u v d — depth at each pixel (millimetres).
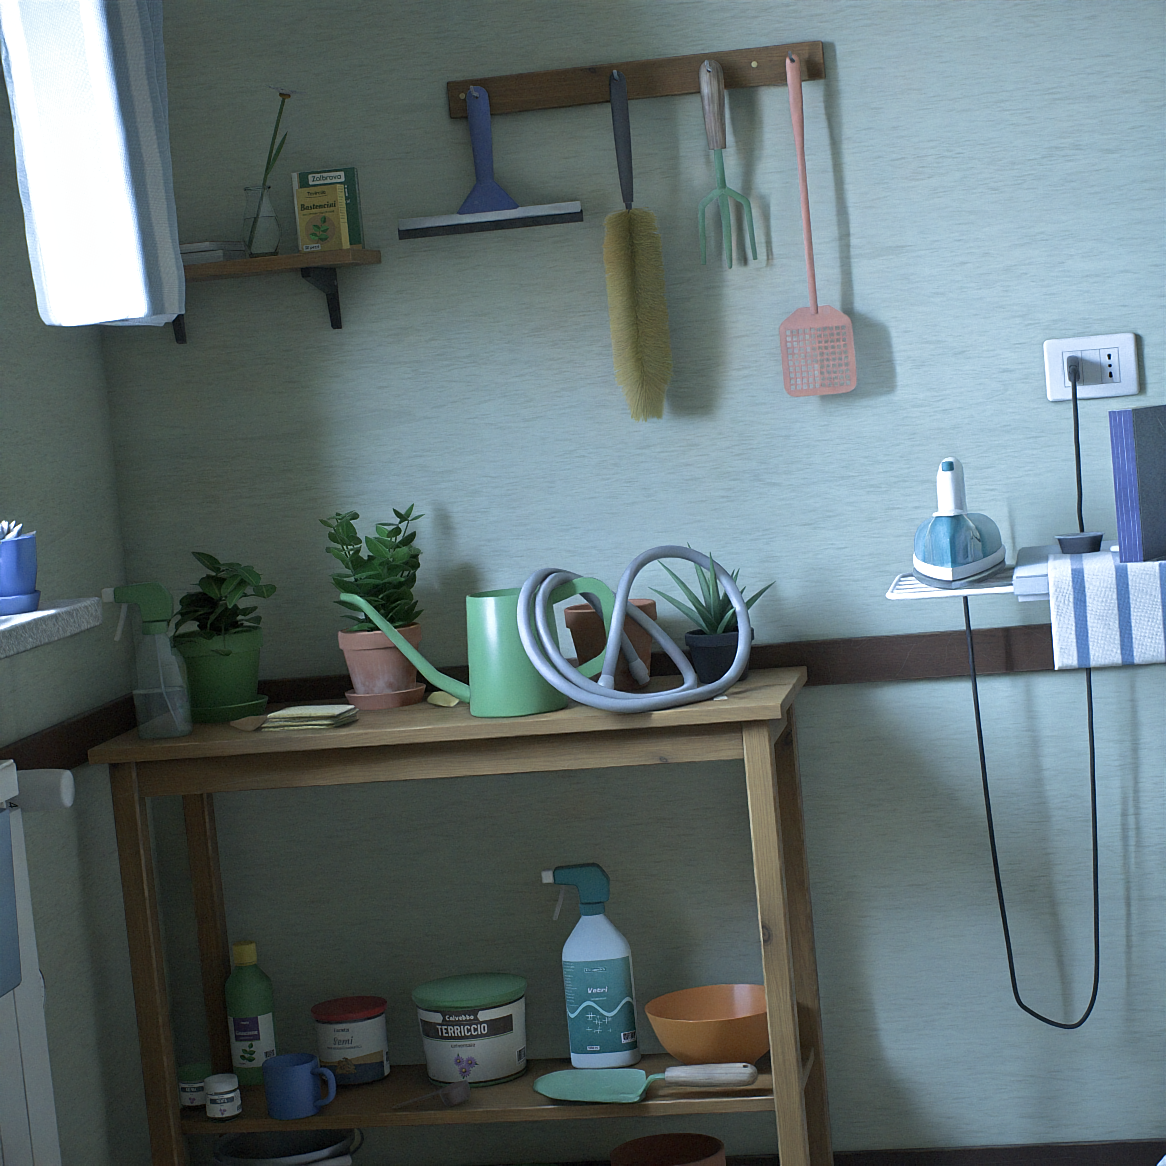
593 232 3684
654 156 3660
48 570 3557
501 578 3754
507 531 3746
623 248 3586
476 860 3802
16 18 3142
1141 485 3223
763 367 3664
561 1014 3804
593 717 3389
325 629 3804
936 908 3700
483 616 3446
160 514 3827
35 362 3566
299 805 3837
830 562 3676
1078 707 3640
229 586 3596
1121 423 3214
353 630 3624
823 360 3609
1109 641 3207
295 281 3760
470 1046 3618
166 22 3754
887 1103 3739
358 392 3761
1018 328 3602
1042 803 3661
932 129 3594
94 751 3504
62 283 3167
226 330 3784
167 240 3154
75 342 3715
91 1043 3579
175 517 3824
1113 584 3199
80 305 3160
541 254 3699
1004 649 3633
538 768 3434
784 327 3613
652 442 3700
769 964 3402
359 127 3723
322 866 3840
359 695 3641
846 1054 3741
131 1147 3692
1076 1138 3700
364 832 3825
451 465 3750
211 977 3814
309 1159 3643
